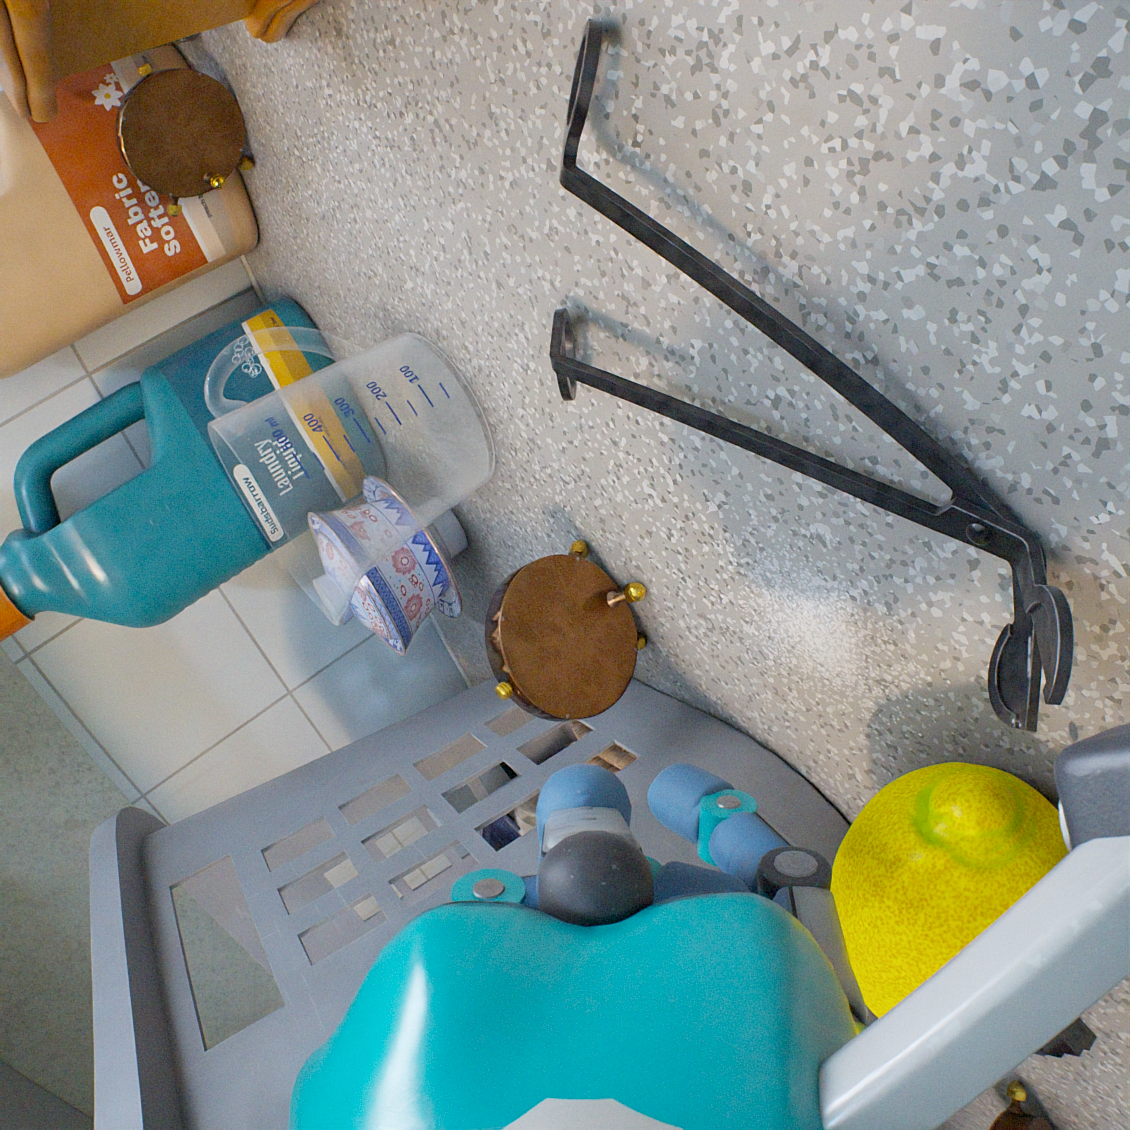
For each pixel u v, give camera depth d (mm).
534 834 293
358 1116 71
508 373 307
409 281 329
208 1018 638
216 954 632
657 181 183
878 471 182
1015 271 125
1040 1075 276
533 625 304
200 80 347
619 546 317
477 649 613
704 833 169
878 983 177
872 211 142
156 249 412
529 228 238
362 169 302
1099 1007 220
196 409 435
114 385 499
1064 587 154
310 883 474
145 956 265
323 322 458
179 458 432
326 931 488
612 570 335
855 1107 65
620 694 321
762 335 187
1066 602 130
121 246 397
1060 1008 62
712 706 332
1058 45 98
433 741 377
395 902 276
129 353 500
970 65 109
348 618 444
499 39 193
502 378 313
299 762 639
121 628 535
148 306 500
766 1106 65
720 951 81
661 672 355
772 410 200
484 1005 76
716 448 229
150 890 315
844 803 287
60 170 364
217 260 450
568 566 321
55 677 513
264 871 311
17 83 201
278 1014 235
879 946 174
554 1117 65
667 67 158
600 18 163
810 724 275
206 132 364
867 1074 66
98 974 248
